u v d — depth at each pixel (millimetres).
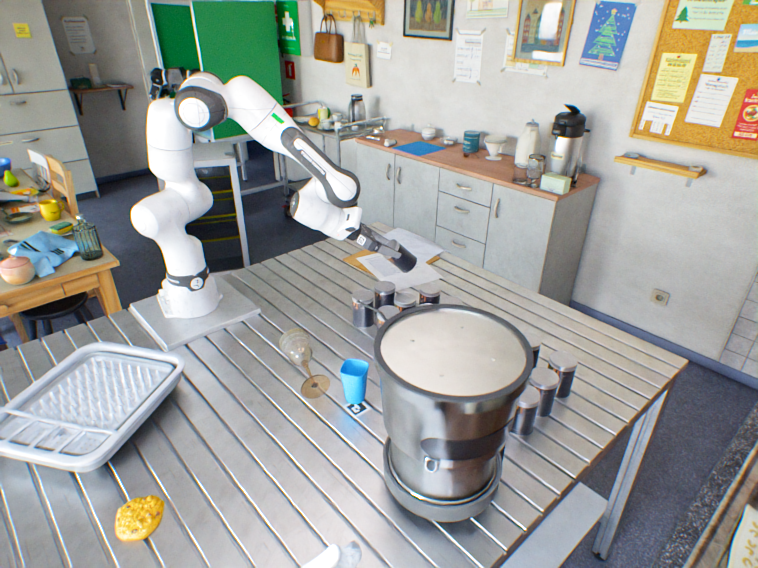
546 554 1627
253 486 1056
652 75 2511
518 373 845
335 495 1037
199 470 1091
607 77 2675
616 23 2561
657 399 1389
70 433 1128
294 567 910
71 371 1287
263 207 4817
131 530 956
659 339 2932
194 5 3714
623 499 1682
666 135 2553
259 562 918
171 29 4462
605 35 2614
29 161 4501
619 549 1894
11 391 1306
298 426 1199
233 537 972
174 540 955
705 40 2314
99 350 1359
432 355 885
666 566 869
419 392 792
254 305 1623
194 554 932
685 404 2549
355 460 1113
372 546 946
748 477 1026
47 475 1083
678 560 879
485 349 900
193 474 1083
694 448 2308
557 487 1057
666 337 2911
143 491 1047
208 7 3782
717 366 2750
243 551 948
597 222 2979
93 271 2223
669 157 2586
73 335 1513
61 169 2775
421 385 818
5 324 3134
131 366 1293
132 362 1330
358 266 1883
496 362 869
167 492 1044
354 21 3821
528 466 1102
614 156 2782
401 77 3717
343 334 1518
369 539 955
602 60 2661
